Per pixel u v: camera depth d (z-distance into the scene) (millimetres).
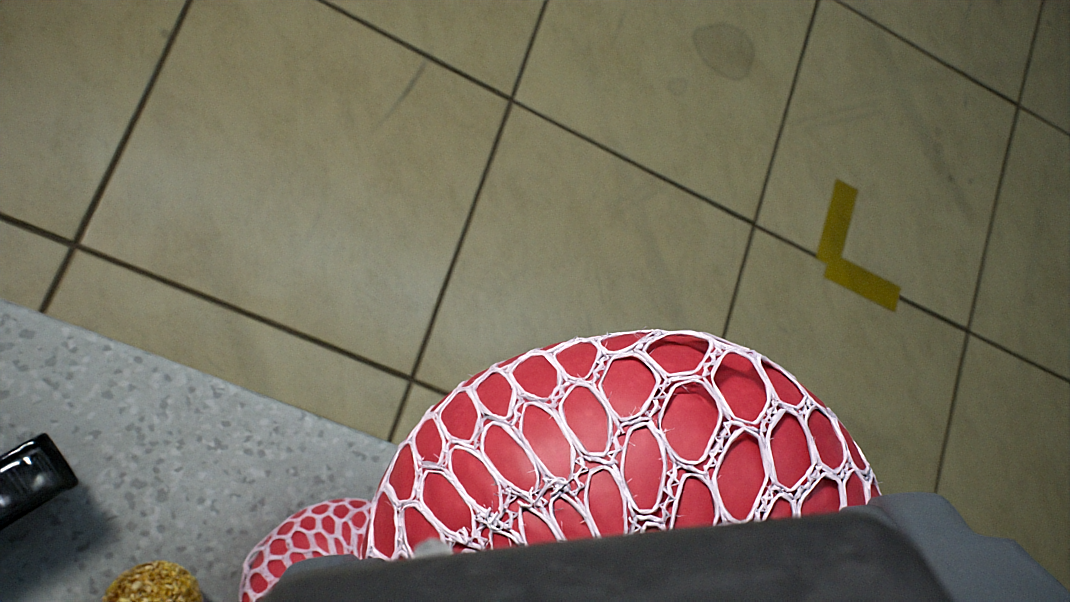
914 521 108
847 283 1701
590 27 1588
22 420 395
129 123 1308
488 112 1500
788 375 147
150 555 405
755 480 130
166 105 1328
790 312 1651
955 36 1871
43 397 399
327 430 437
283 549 384
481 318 1447
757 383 141
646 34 1625
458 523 132
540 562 50
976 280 1806
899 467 1684
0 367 395
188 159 1328
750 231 1645
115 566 400
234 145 1352
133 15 1330
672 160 1609
